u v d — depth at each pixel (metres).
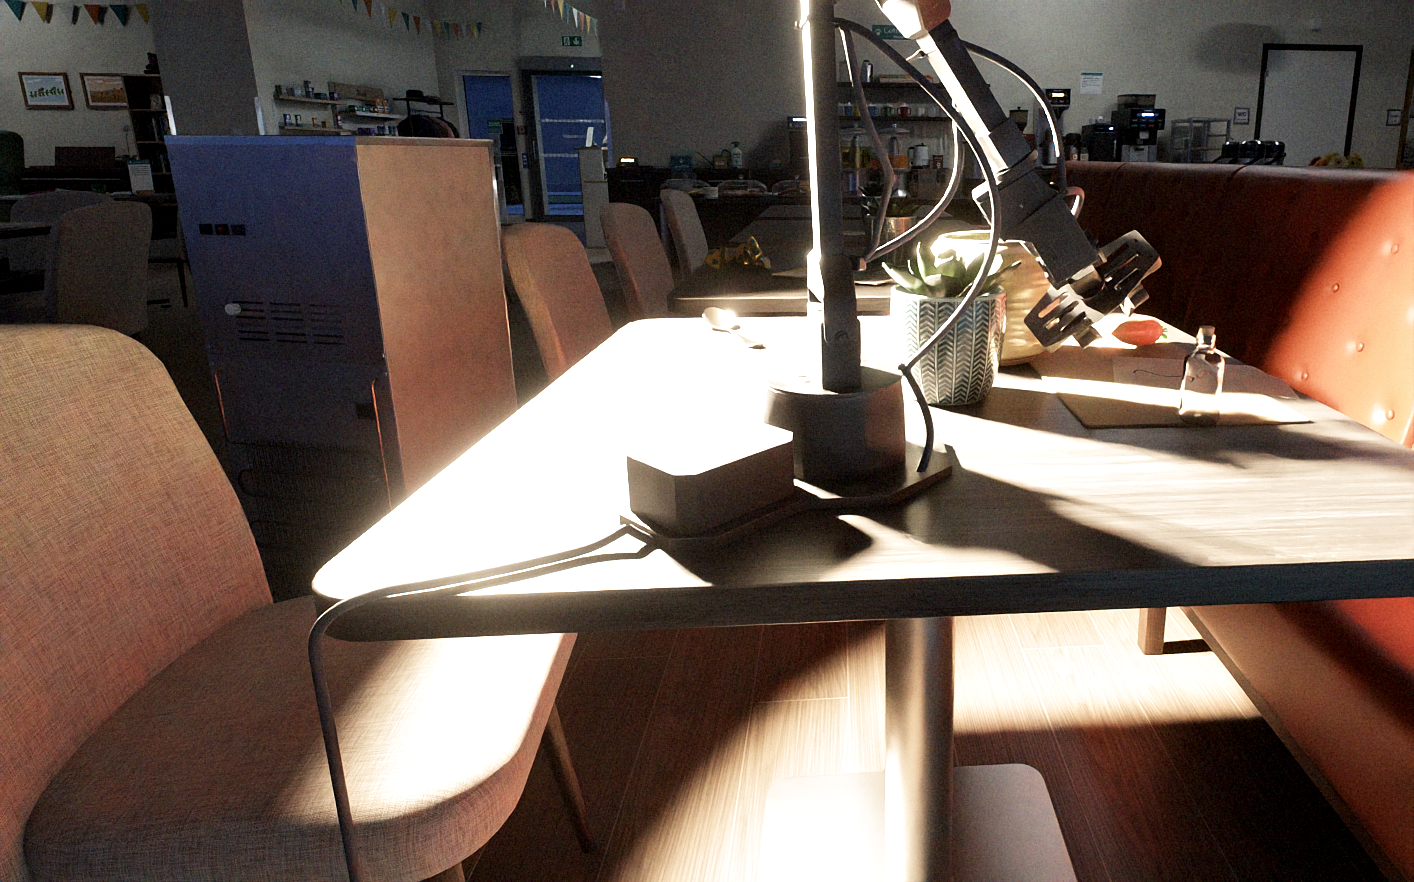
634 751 1.417
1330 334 1.926
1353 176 1.998
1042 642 1.742
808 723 1.490
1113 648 1.722
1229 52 7.918
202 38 7.069
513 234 1.873
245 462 1.352
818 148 0.653
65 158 9.136
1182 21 7.809
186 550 0.941
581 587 0.521
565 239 2.146
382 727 0.796
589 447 0.770
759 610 0.530
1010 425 0.839
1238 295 2.373
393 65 10.515
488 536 0.590
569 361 1.947
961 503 0.650
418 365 1.321
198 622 0.941
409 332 1.299
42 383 0.836
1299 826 1.266
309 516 1.353
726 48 7.483
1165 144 8.064
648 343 1.194
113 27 8.988
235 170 1.229
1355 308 1.859
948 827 1.092
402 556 0.560
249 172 1.225
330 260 1.235
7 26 8.892
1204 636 1.433
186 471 0.961
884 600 0.536
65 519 0.819
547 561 0.545
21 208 3.474
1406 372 1.673
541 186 12.107
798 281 1.788
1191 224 2.772
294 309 1.266
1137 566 0.552
